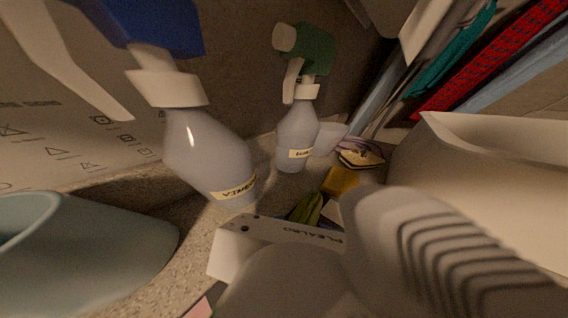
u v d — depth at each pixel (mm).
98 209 82
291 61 117
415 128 280
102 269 74
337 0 182
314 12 169
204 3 101
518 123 232
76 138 98
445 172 122
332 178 210
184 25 53
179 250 133
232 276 69
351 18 224
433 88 795
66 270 61
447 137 121
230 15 115
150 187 148
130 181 129
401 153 256
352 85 428
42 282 55
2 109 73
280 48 98
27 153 88
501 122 243
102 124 103
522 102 739
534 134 228
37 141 88
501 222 114
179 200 193
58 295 61
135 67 96
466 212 127
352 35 256
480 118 255
